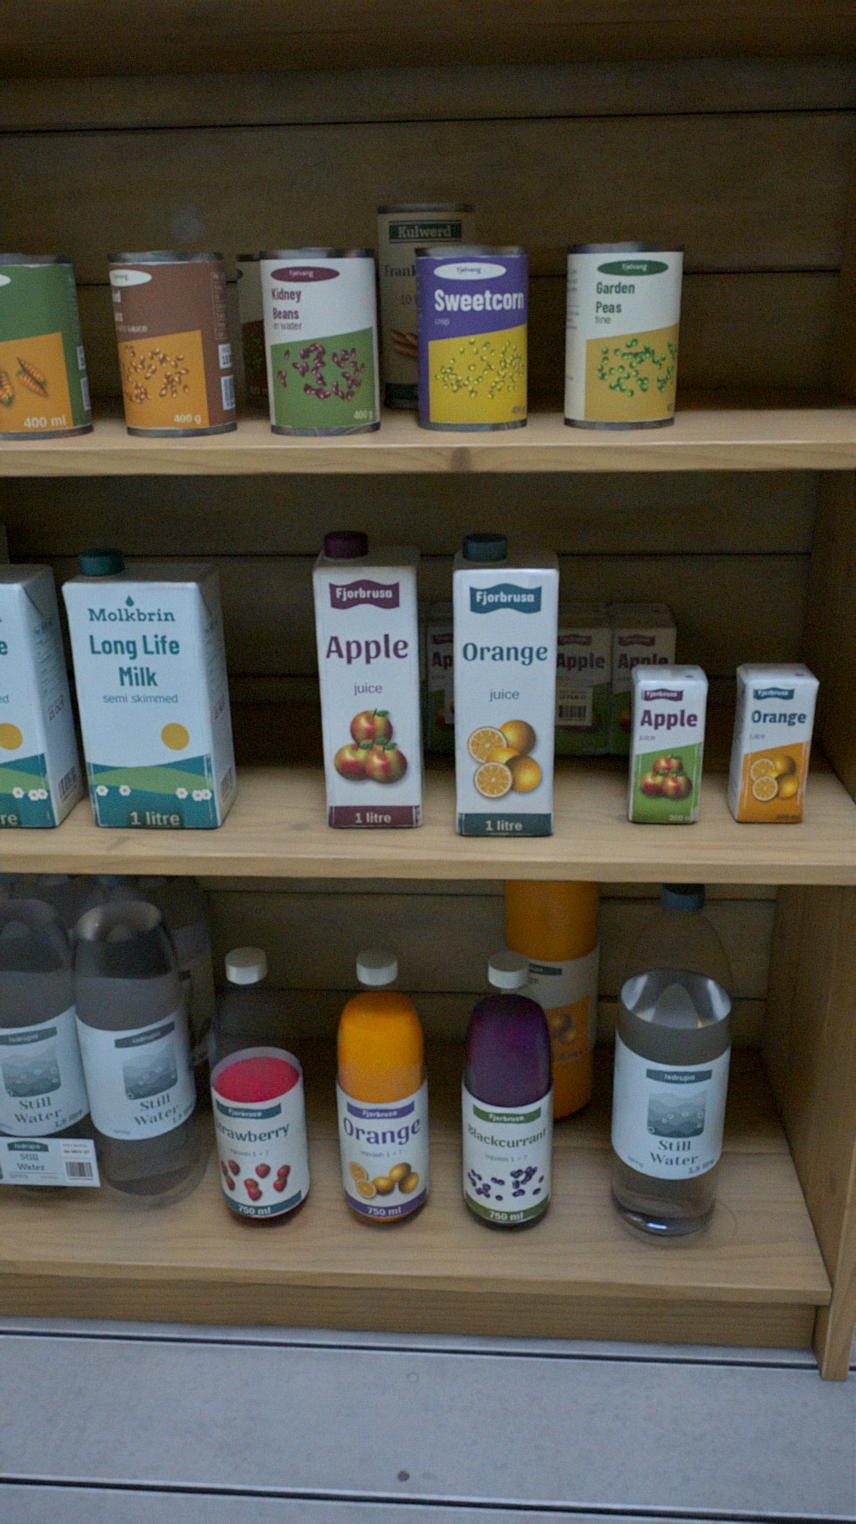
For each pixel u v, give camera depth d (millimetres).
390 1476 921
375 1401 982
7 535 1096
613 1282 967
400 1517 890
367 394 768
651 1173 965
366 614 813
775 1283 961
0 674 839
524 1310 1026
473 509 1059
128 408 778
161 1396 990
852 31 816
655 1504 896
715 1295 964
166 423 767
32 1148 1023
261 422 841
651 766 855
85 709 847
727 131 935
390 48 846
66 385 773
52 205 987
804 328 985
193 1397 988
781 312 982
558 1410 971
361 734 846
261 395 940
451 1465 928
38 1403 986
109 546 1094
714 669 1101
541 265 980
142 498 1075
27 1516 896
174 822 876
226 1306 1047
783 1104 1139
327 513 1069
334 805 867
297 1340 1040
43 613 850
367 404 770
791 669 851
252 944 1246
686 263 972
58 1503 905
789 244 962
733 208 955
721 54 897
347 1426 961
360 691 834
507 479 1048
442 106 941
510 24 770
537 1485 912
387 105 944
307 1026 1280
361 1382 999
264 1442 949
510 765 837
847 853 826
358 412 766
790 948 1115
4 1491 915
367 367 763
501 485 1050
